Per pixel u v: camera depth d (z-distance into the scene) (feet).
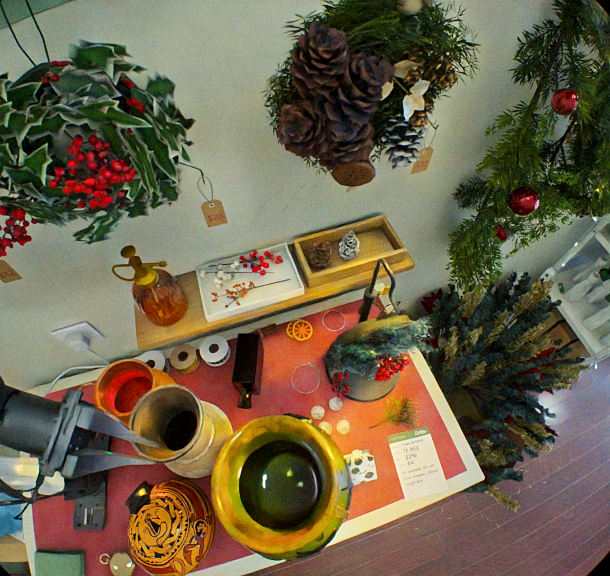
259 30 1.266
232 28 1.230
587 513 3.950
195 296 2.184
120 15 1.070
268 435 1.626
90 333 2.442
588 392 4.842
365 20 1.076
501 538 3.925
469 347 3.462
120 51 0.989
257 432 1.556
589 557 3.610
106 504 2.248
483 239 2.268
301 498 2.223
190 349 2.757
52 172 1.307
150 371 2.175
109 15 1.057
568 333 4.239
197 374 2.753
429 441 2.429
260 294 2.166
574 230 3.861
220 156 1.675
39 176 1.195
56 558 1.978
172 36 1.186
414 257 3.119
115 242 1.890
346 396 2.609
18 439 0.975
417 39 1.160
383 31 1.089
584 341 3.888
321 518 1.323
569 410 4.724
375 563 3.880
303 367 2.759
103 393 2.122
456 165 2.274
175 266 2.210
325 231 2.288
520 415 3.252
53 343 2.441
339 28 1.126
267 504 2.207
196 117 1.476
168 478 2.346
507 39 1.586
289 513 2.175
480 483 2.700
